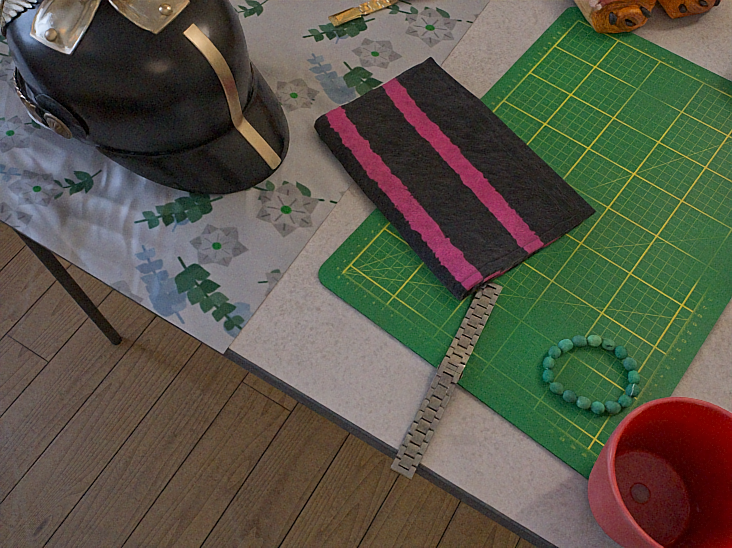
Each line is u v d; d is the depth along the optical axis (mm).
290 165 669
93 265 616
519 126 687
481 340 576
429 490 1237
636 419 456
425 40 749
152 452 1273
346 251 619
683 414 465
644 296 595
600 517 483
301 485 1242
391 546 1192
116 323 1399
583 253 616
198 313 593
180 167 627
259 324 588
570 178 656
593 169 661
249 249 623
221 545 1195
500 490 521
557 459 532
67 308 1416
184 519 1216
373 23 762
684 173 658
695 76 718
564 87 712
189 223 637
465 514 1217
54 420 1303
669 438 499
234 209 644
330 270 610
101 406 1316
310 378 564
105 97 561
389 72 727
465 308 591
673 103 700
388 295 597
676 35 751
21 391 1331
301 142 682
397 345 578
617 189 650
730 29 755
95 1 554
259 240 628
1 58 739
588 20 746
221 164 635
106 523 1214
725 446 465
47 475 1254
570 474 526
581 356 569
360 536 1200
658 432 495
